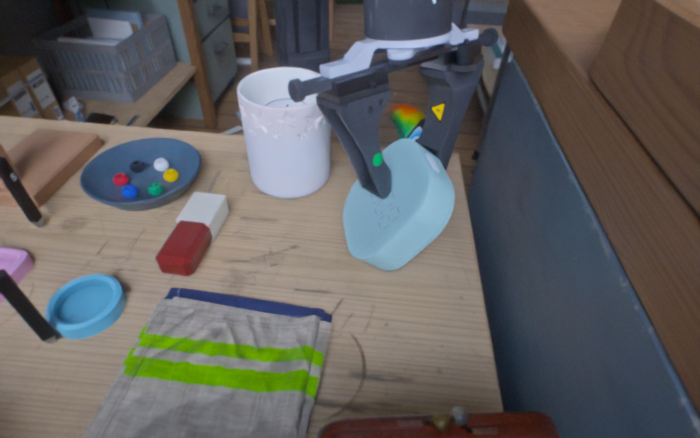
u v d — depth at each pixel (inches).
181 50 71.17
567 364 8.12
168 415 9.15
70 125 18.88
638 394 6.01
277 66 99.39
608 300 6.96
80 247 13.31
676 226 5.57
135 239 13.63
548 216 9.62
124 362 10.11
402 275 12.74
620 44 7.32
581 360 7.63
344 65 9.57
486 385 10.20
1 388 9.88
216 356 10.22
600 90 7.94
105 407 9.25
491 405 9.84
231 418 9.13
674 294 5.50
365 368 10.46
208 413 9.20
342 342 10.99
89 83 57.79
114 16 59.91
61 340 10.85
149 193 14.97
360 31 119.13
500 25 103.57
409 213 10.89
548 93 10.28
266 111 12.69
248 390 9.60
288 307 11.54
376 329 11.31
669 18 6.10
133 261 12.92
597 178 7.66
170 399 9.42
